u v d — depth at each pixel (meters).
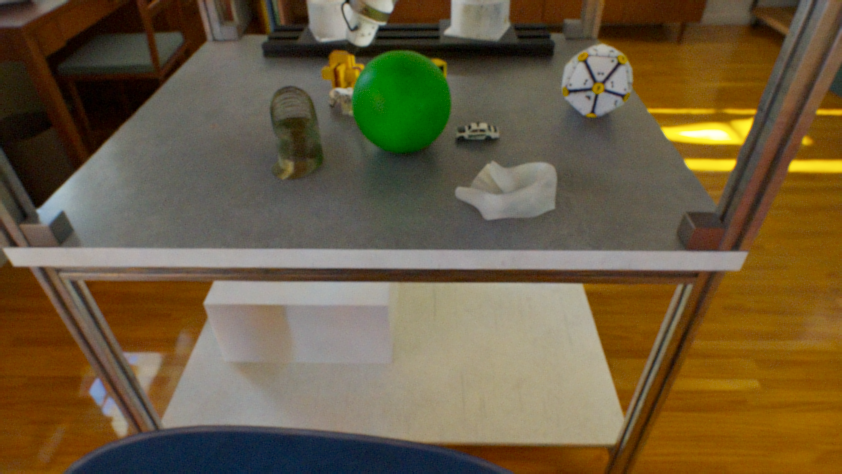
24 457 1.293
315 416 1.111
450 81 1.125
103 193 0.807
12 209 0.676
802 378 1.443
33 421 1.370
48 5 1.720
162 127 0.975
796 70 0.537
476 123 0.911
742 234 0.672
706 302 0.754
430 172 0.842
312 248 0.698
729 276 1.760
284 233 0.724
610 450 1.080
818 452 1.277
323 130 0.958
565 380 1.173
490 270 0.726
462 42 1.207
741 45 3.466
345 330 1.148
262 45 1.231
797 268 1.787
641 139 0.917
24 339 1.586
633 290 1.715
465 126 0.929
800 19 0.531
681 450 1.285
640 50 3.418
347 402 1.136
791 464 1.255
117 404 0.945
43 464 1.278
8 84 2.423
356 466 0.467
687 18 3.332
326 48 1.232
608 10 3.309
